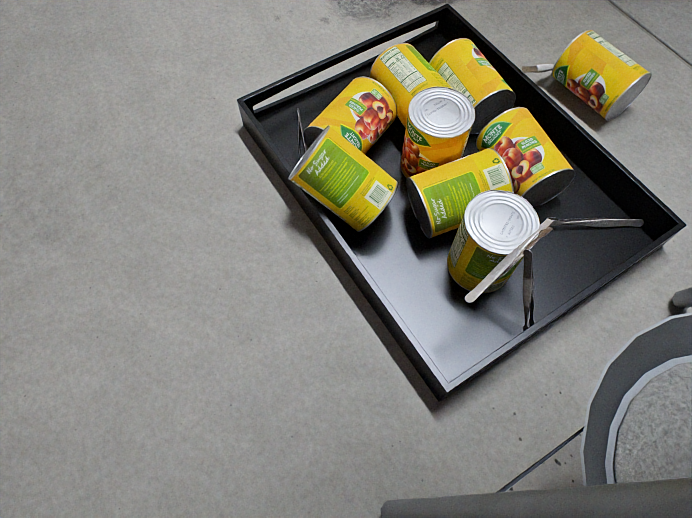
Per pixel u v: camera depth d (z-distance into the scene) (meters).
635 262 0.567
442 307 0.577
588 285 0.589
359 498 0.496
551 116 0.668
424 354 0.509
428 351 0.554
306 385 0.545
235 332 0.571
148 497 0.496
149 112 0.715
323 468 0.508
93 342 0.566
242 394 0.541
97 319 0.578
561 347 0.564
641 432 0.352
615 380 0.360
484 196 0.525
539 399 0.539
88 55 0.765
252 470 0.507
